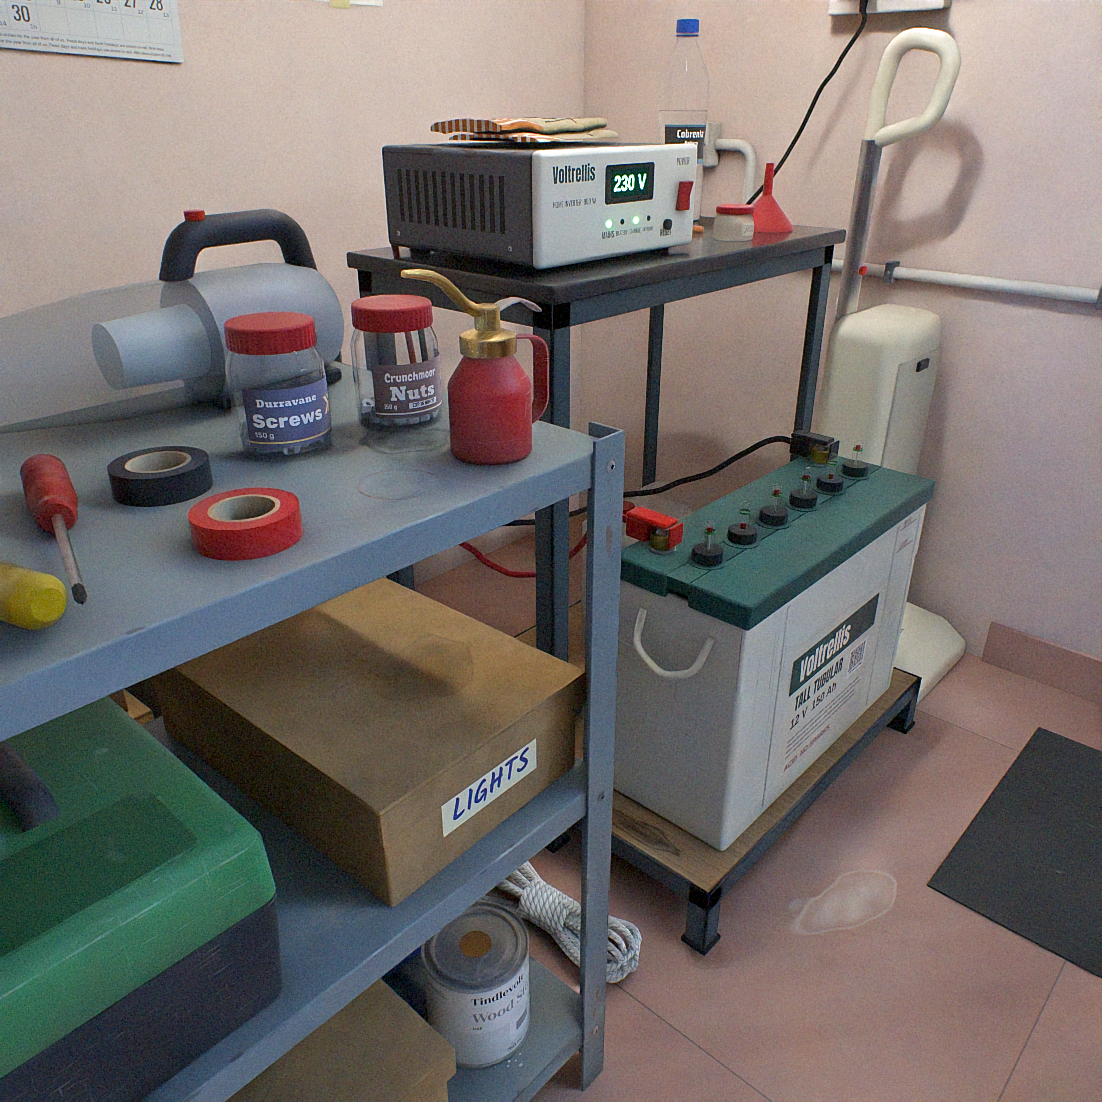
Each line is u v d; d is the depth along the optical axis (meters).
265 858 0.571
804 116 1.661
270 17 1.423
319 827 0.727
